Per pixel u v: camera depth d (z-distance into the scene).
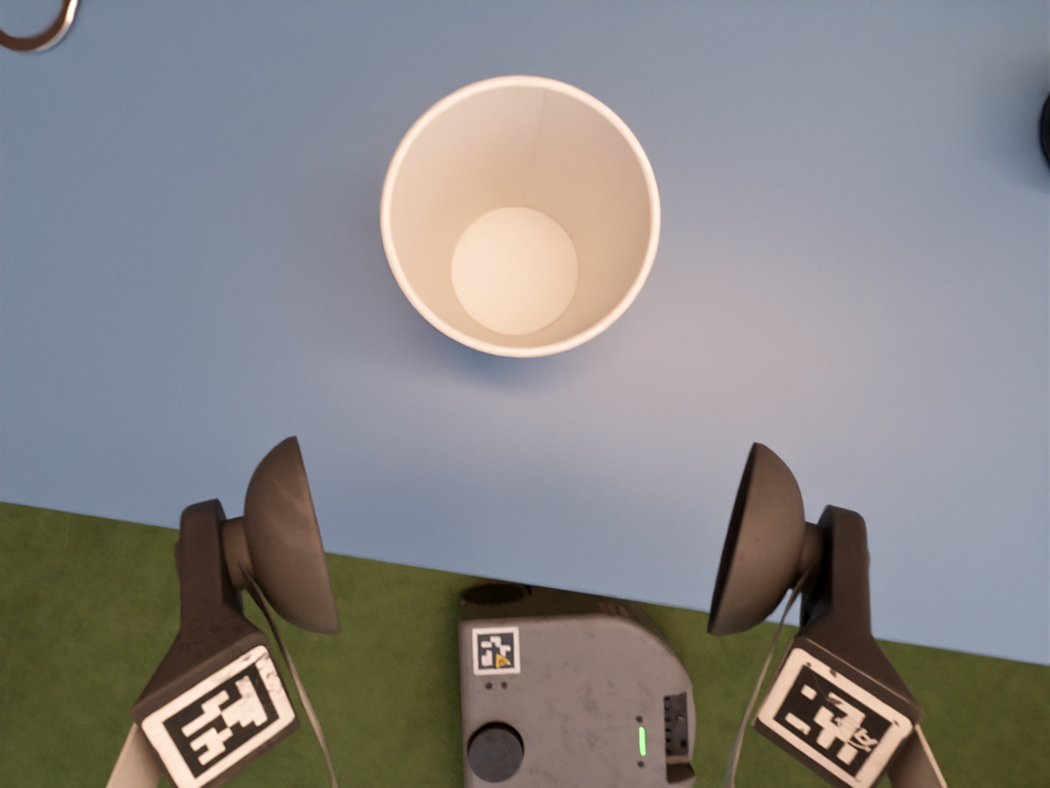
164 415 0.318
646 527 0.327
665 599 0.328
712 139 0.326
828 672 0.103
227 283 0.318
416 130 0.210
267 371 0.320
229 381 0.319
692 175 0.325
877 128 0.328
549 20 0.322
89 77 0.315
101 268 0.316
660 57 0.324
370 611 1.020
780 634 1.043
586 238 0.295
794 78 0.327
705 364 0.327
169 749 0.096
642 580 0.327
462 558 0.324
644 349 0.326
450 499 0.323
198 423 0.319
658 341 0.326
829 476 0.330
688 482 0.327
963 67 0.329
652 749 0.875
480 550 0.324
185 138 0.317
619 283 0.233
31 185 0.315
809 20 0.326
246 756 0.106
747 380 0.328
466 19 0.321
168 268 0.317
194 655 0.098
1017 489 0.333
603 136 0.223
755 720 0.114
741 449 0.328
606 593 0.327
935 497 0.332
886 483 0.331
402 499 0.323
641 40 0.324
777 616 0.330
